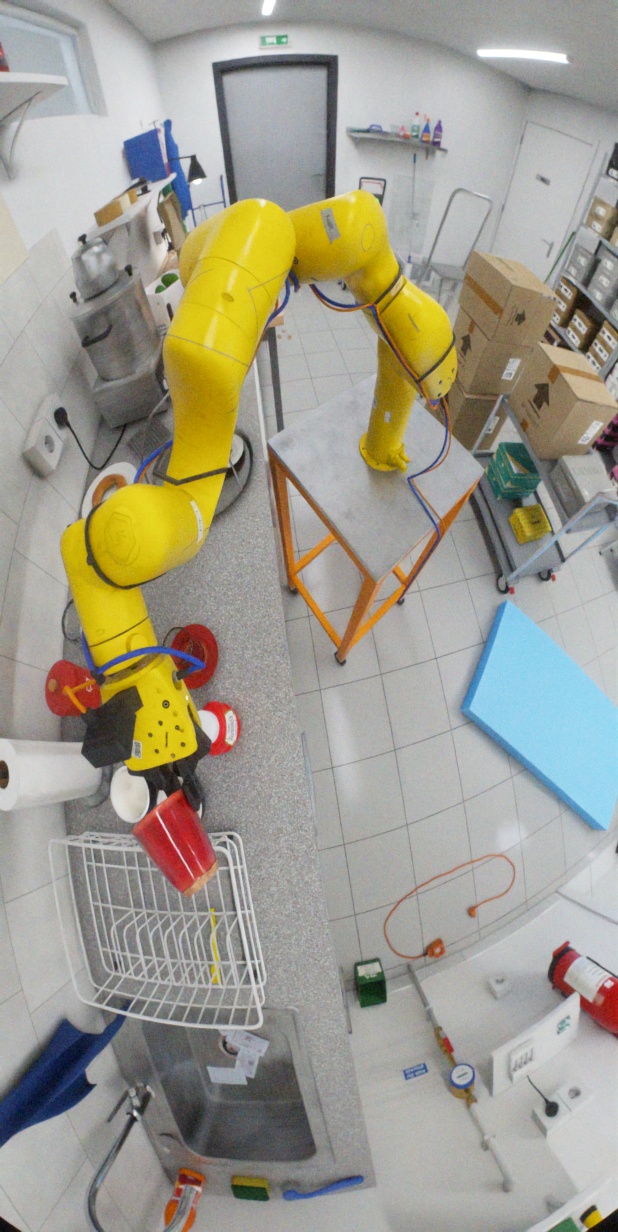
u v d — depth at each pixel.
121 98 0.538
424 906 1.089
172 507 0.244
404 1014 0.747
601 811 1.038
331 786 1.305
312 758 1.348
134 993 0.355
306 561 1.434
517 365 1.351
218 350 0.204
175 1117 0.228
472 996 0.702
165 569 0.253
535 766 1.177
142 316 0.618
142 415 0.804
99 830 0.475
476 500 1.784
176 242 1.179
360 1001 0.838
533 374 0.999
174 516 0.243
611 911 0.642
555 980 0.507
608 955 0.478
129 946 0.395
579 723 1.216
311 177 1.986
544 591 1.575
